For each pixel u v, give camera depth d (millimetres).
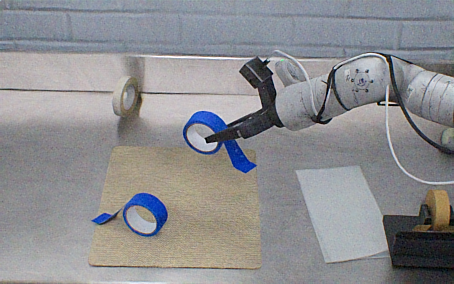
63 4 1847
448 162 1679
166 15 1863
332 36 1893
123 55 1833
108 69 1851
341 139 1742
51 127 1748
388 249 1432
